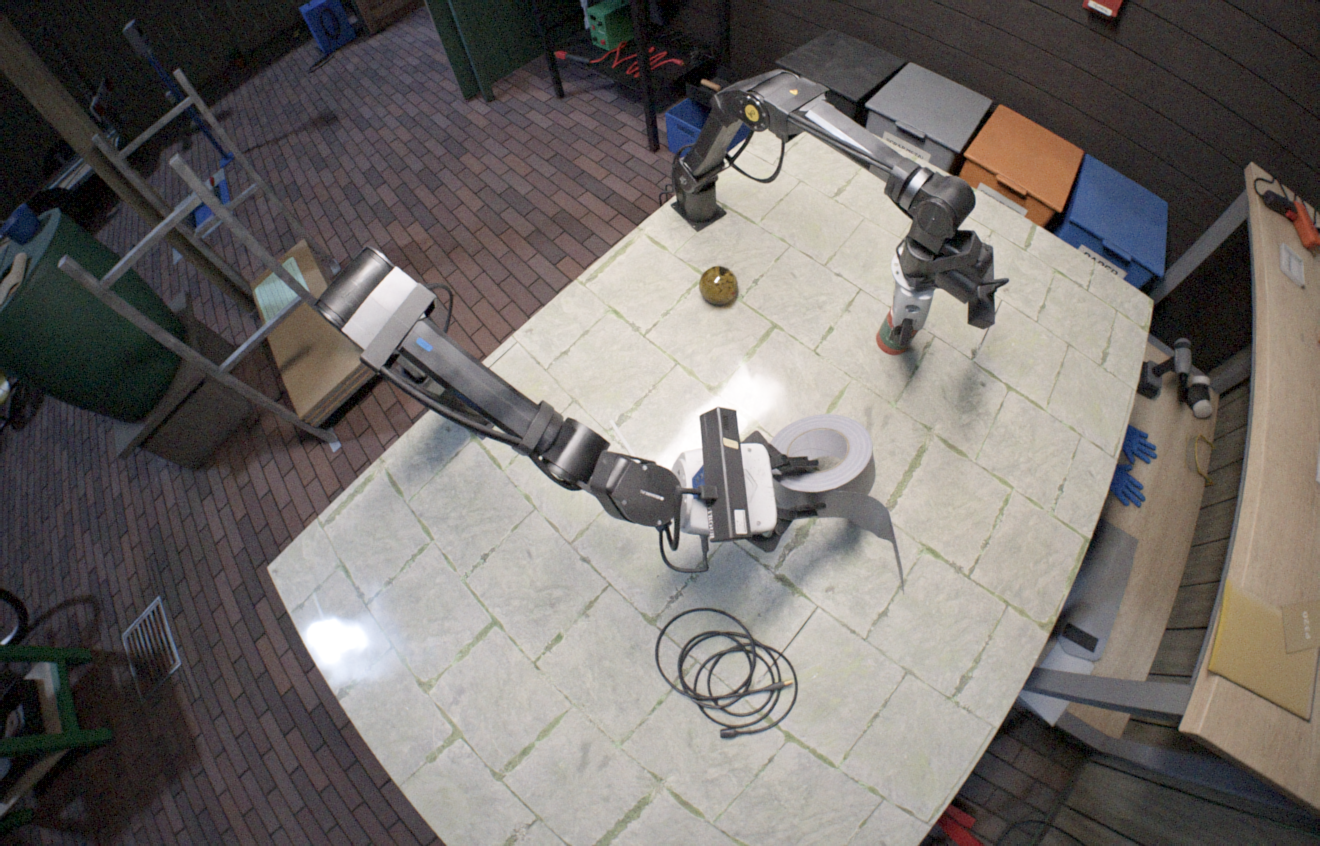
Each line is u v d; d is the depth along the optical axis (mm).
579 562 626
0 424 1223
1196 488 1062
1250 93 870
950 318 847
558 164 2171
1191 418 1198
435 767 432
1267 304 622
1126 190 1246
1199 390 1200
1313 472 431
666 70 2073
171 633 912
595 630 569
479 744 461
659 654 551
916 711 485
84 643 781
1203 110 1009
